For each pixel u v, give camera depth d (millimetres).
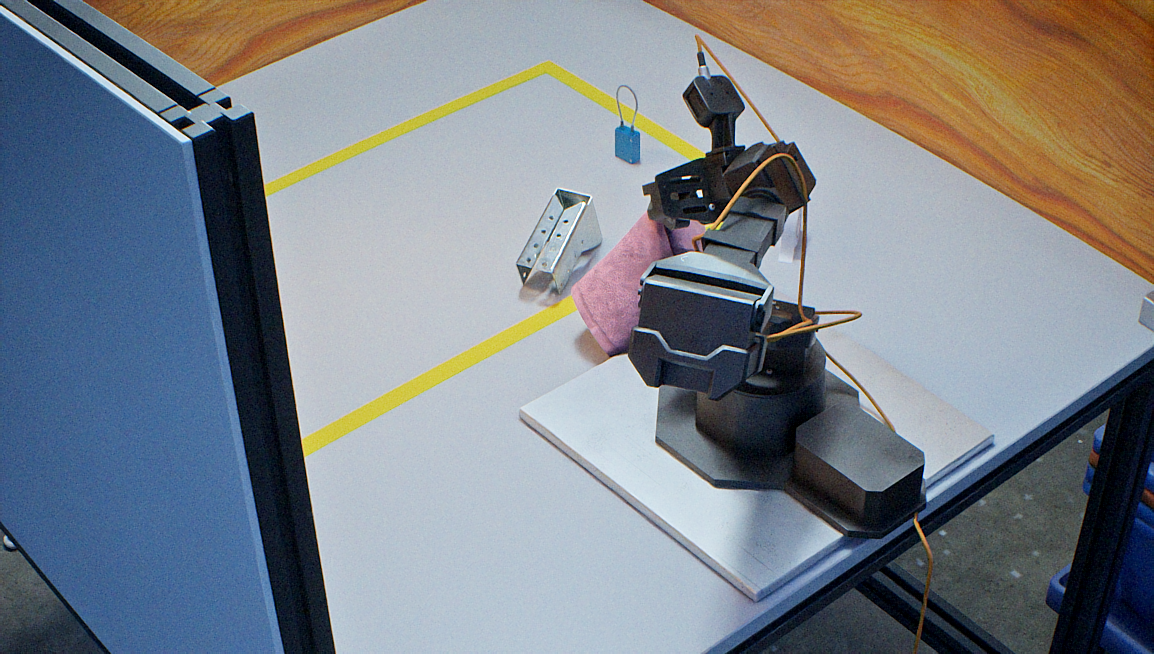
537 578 1635
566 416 1767
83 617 1603
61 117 1007
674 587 1624
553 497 1707
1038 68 1905
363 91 2239
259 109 2218
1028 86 1933
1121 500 2088
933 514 1762
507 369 1838
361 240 2004
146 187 952
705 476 1699
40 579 2938
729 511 1671
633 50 2299
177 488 1174
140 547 1322
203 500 1141
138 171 950
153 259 998
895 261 1962
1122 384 1900
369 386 1825
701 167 1670
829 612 2854
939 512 1763
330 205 2056
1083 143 1913
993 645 2498
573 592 1622
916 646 1719
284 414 1053
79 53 960
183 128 906
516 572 1641
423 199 2058
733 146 1647
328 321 1902
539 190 2066
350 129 2174
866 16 2079
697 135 2146
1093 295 1923
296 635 1182
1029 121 1962
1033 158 1990
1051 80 1899
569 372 1833
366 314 1908
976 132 2042
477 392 1814
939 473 1708
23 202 1147
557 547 1661
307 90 2247
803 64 2219
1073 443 3125
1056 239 1997
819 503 1664
